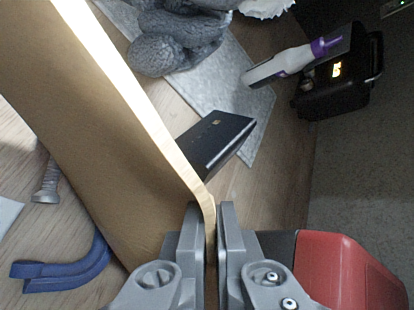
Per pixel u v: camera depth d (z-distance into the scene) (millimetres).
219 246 69
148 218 143
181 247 66
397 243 411
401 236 413
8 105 226
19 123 229
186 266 65
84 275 221
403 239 409
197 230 77
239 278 65
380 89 614
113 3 317
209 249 100
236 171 418
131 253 178
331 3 1042
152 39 283
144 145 70
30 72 86
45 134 138
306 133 625
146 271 62
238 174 420
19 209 193
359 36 566
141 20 308
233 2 274
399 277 385
